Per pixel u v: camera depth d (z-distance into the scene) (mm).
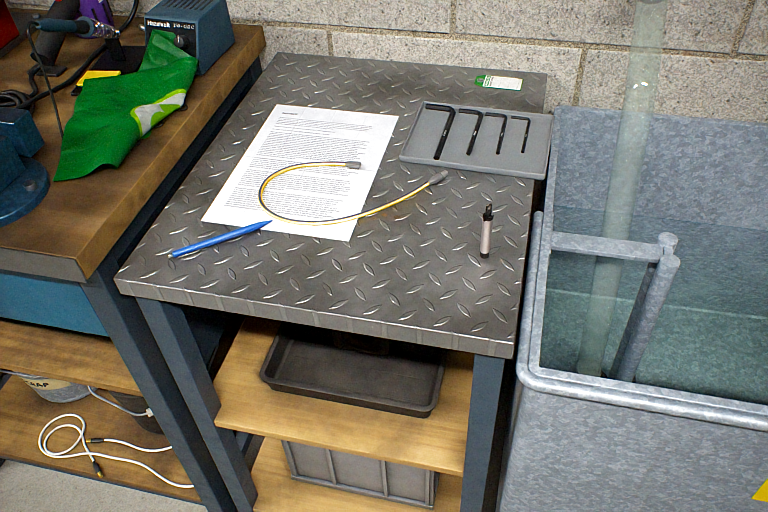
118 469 1372
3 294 929
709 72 1050
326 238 841
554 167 1005
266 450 1390
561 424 796
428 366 1112
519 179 909
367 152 969
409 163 947
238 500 1277
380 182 918
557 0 1027
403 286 775
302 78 1134
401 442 1017
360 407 1065
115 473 1365
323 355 1139
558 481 897
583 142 1159
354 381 1097
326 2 1123
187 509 1466
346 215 869
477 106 1046
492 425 858
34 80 1069
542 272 849
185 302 805
